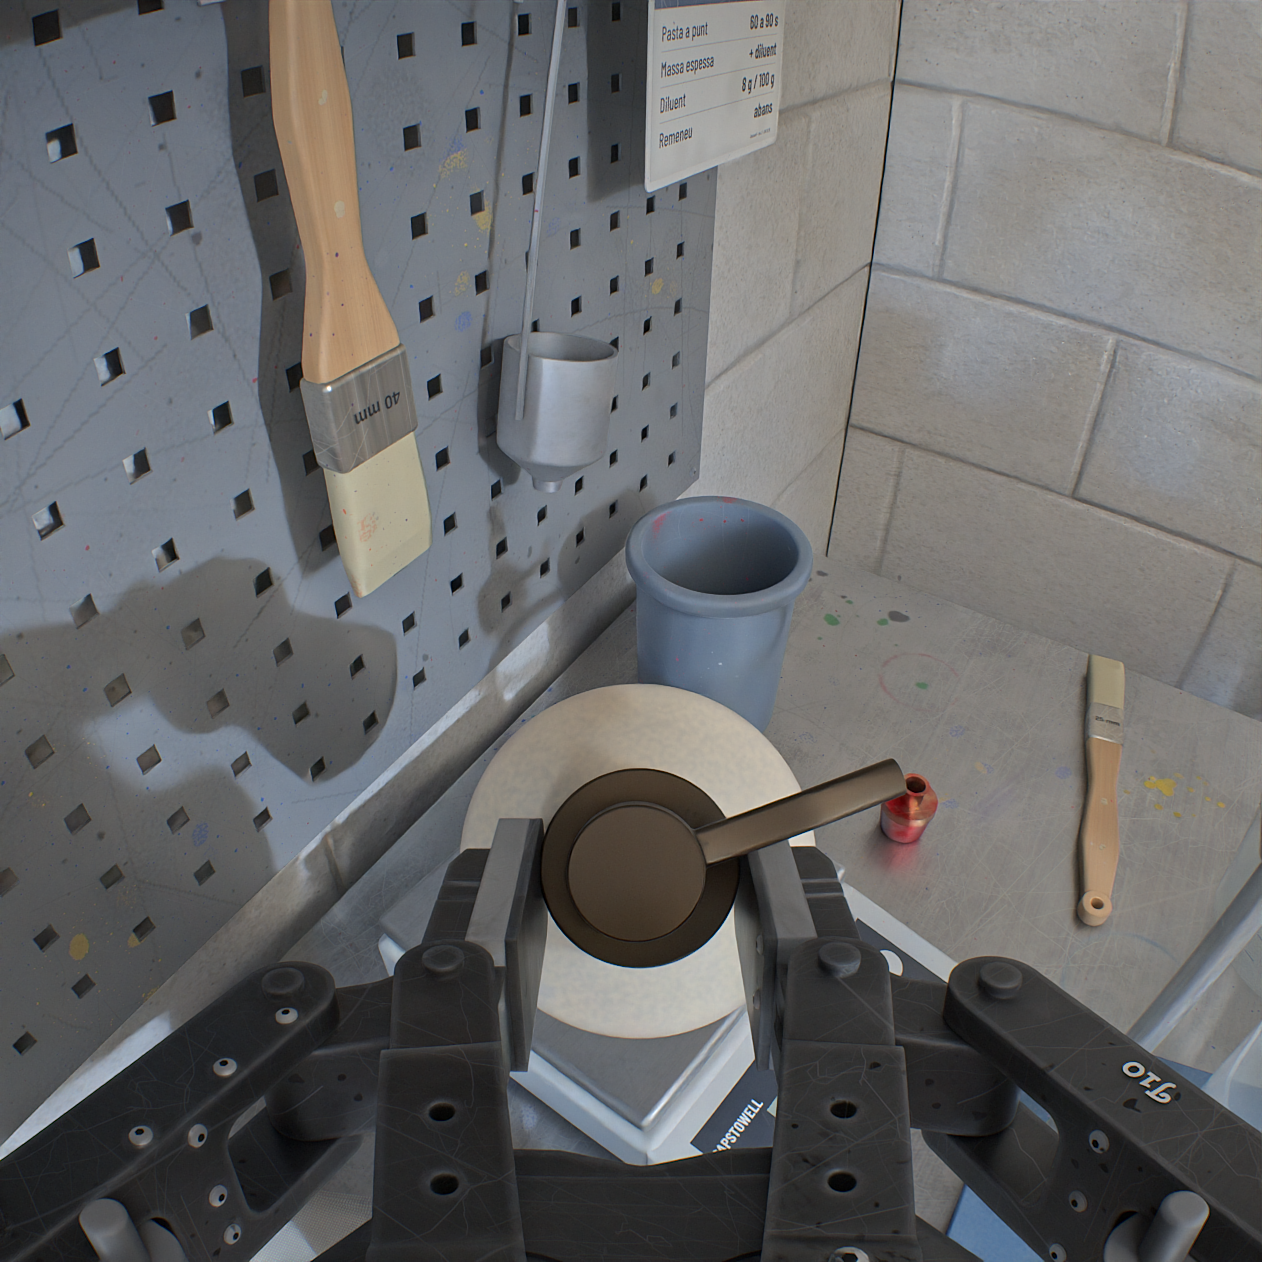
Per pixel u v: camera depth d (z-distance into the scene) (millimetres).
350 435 316
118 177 255
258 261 317
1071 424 964
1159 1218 68
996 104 822
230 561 360
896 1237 65
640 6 445
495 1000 104
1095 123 780
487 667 560
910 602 709
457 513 481
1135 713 620
